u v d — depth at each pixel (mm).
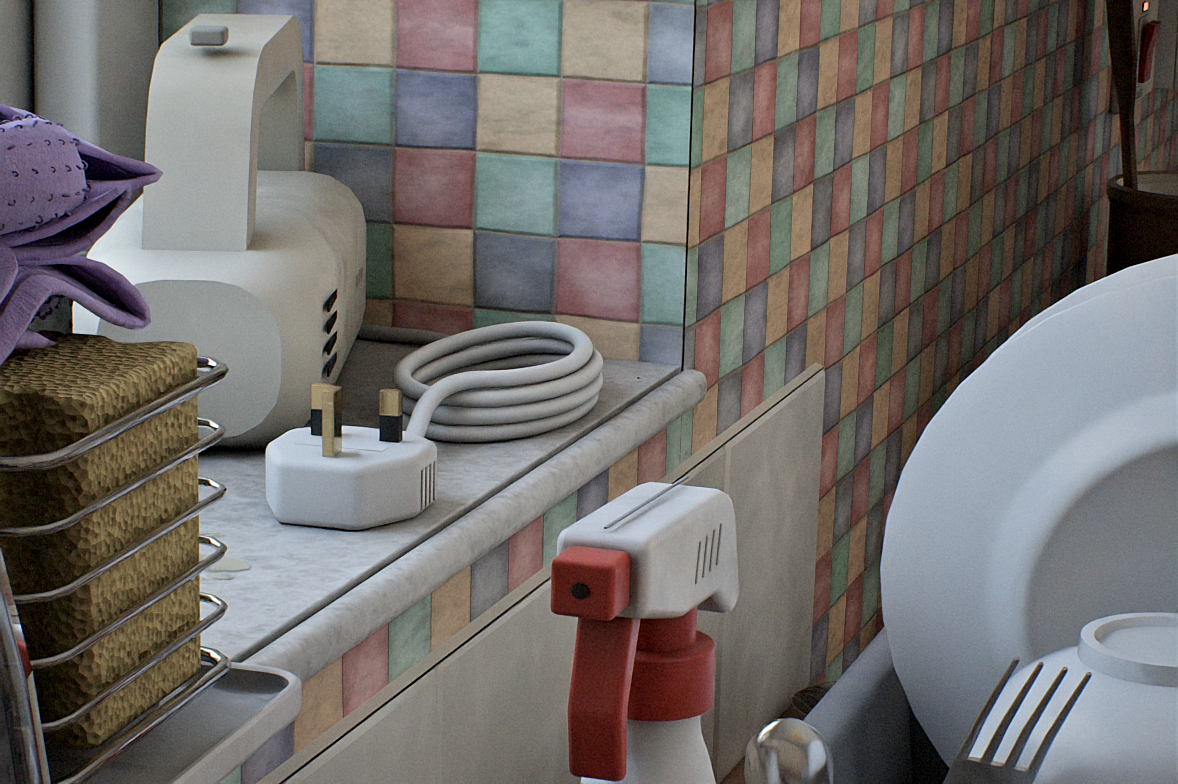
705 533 763
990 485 1020
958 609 1040
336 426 904
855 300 1387
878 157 1399
